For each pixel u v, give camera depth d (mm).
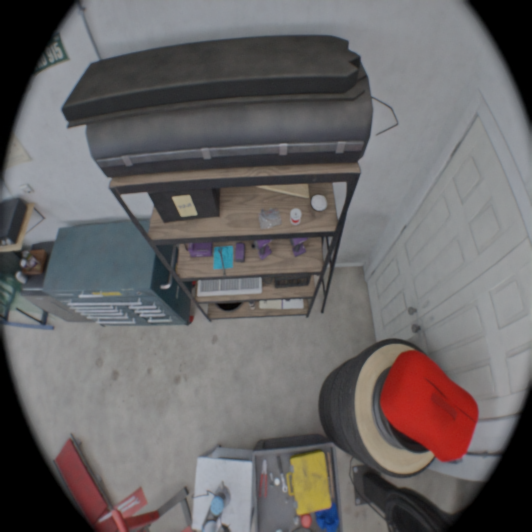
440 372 1107
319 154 1023
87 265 1926
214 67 870
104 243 1997
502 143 1034
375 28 1084
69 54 1055
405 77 1271
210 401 2575
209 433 2463
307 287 2358
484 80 1110
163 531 2118
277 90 865
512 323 1029
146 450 2393
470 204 1319
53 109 1274
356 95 883
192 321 2753
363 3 1003
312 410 2531
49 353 2733
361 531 2108
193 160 1020
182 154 980
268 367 2693
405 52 1165
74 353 2743
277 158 1032
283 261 1930
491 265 1176
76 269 1914
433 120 1481
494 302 1164
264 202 1535
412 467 1319
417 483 2234
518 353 979
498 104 1038
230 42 966
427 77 1262
